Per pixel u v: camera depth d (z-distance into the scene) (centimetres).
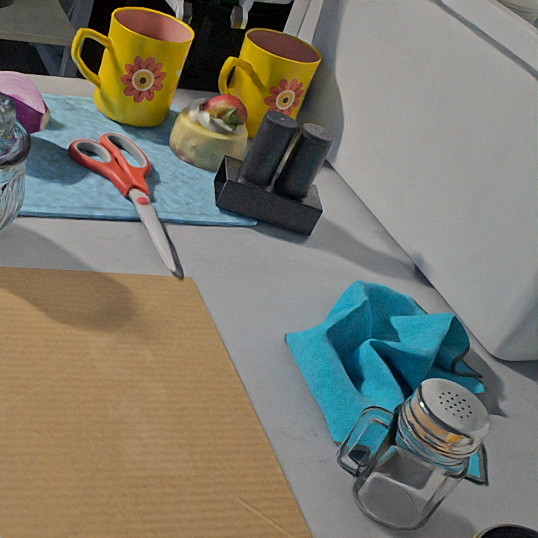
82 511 49.3
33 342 59.8
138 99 86.2
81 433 54.1
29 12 120.1
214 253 73.9
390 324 69.1
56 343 60.2
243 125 83.6
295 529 51.3
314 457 56.9
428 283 77.6
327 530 52.1
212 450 55.2
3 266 66.4
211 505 51.6
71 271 67.1
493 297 69.1
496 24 64.4
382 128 82.4
